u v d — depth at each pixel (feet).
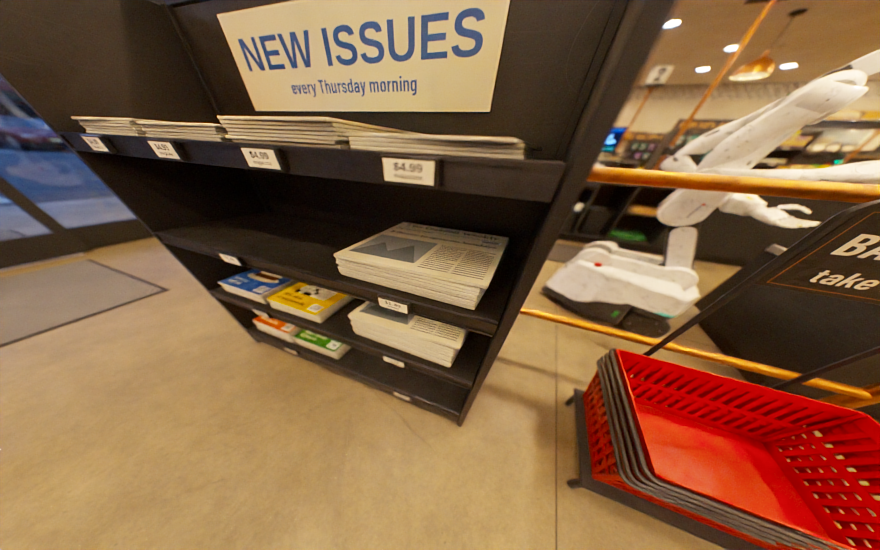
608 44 1.057
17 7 1.273
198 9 1.630
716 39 9.706
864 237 1.166
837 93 1.813
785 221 3.013
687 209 3.056
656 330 3.666
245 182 2.526
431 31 1.259
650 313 3.527
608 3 1.007
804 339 2.723
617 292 3.717
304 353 2.875
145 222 1.973
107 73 1.579
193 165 2.114
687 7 7.842
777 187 1.367
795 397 1.714
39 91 1.401
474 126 1.486
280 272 1.666
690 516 1.651
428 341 1.666
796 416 1.783
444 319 1.307
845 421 1.656
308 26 1.449
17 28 1.290
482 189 0.752
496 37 1.186
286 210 2.725
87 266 5.011
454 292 1.209
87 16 1.451
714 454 1.888
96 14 1.474
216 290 2.580
